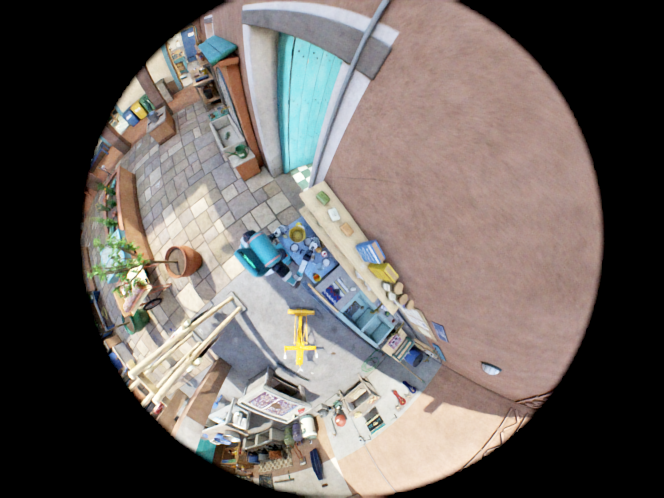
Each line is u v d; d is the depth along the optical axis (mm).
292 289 1913
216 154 1533
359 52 133
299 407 1066
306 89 780
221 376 864
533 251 119
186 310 1067
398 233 562
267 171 1947
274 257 675
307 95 858
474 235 269
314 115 1187
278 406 941
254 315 1593
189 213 1298
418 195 363
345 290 1417
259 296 1683
